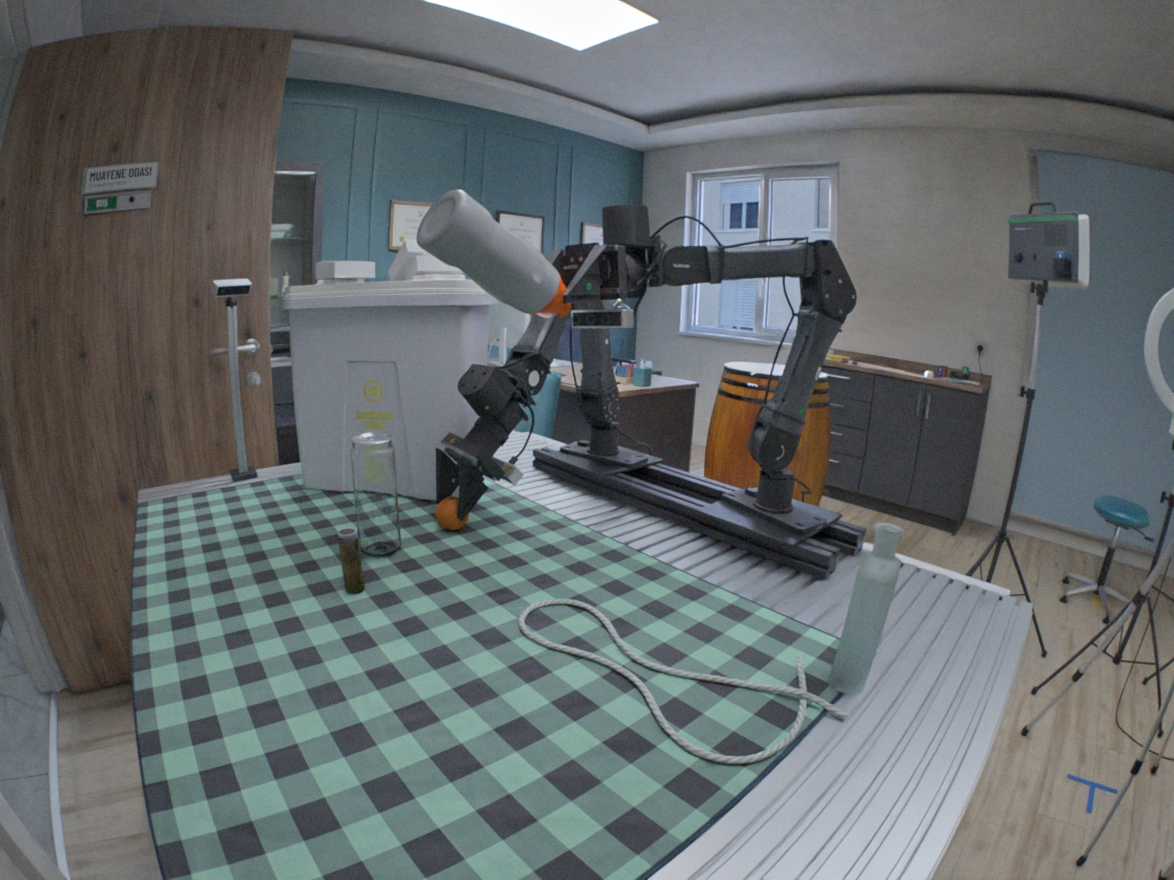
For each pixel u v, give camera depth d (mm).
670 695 527
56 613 1111
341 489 1037
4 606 988
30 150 792
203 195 1241
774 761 429
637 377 2833
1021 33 1531
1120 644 1336
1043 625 1854
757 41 2457
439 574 756
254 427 1523
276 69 1255
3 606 991
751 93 3266
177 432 1353
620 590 741
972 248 2869
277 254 2805
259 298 1446
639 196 4746
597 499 1087
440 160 3394
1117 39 1105
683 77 3128
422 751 429
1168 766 844
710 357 4552
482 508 1010
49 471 1072
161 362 1279
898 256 3261
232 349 1020
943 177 2893
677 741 455
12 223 826
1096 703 1290
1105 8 953
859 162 3301
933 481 2935
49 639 1090
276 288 2752
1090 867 675
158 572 651
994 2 1391
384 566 764
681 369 4790
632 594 731
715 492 1050
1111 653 1543
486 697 512
